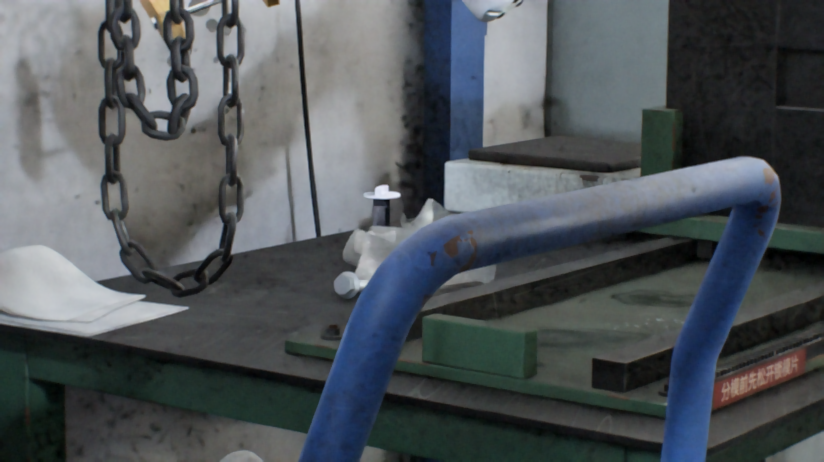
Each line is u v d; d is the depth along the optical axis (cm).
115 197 233.2
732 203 117.5
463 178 243.9
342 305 194.8
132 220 235.9
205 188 245.6
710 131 213.4
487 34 291.4
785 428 161.9
